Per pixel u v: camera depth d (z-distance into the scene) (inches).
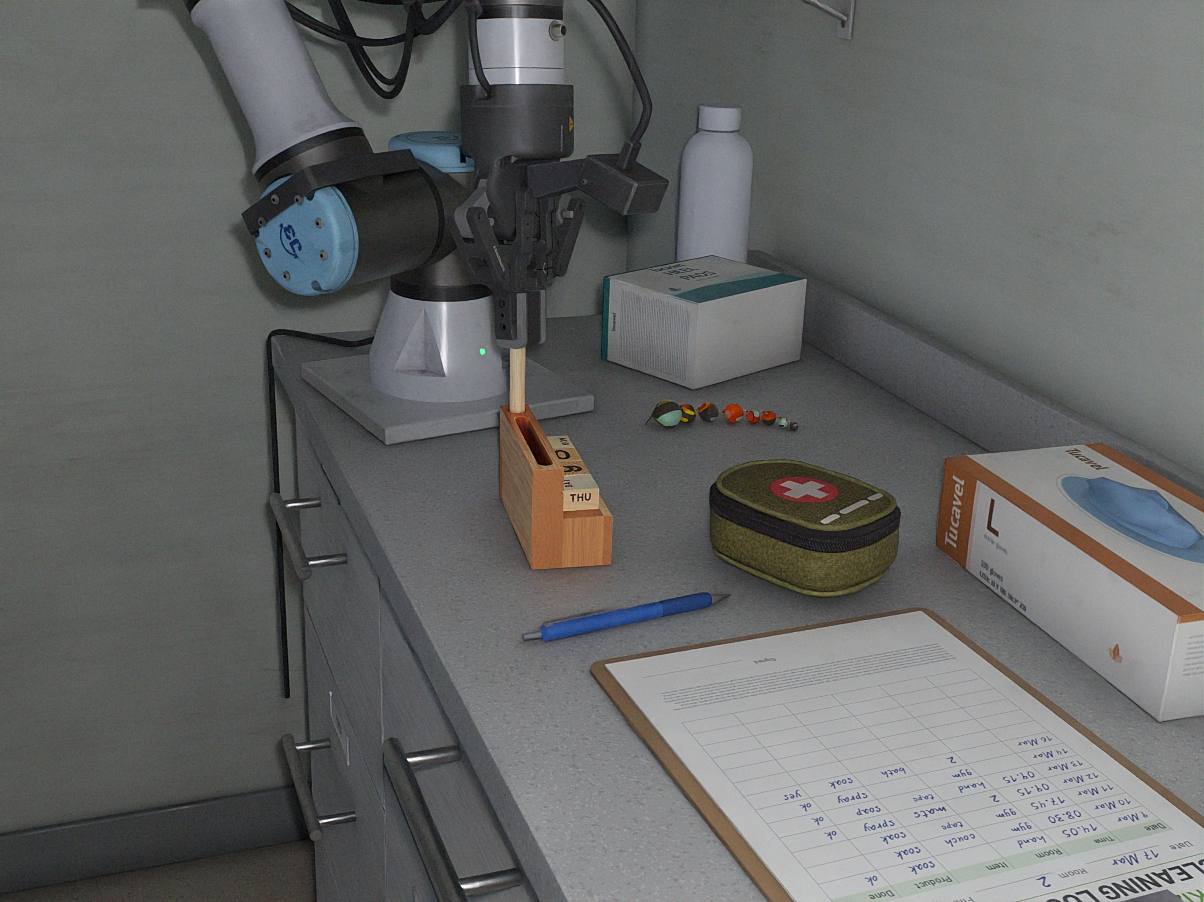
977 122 47.61
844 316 54.52
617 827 27.21
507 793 28.39
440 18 37.52
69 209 68.15
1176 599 31.13
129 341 71.15
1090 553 33.23
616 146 76.27
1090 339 43.31
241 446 74.87
